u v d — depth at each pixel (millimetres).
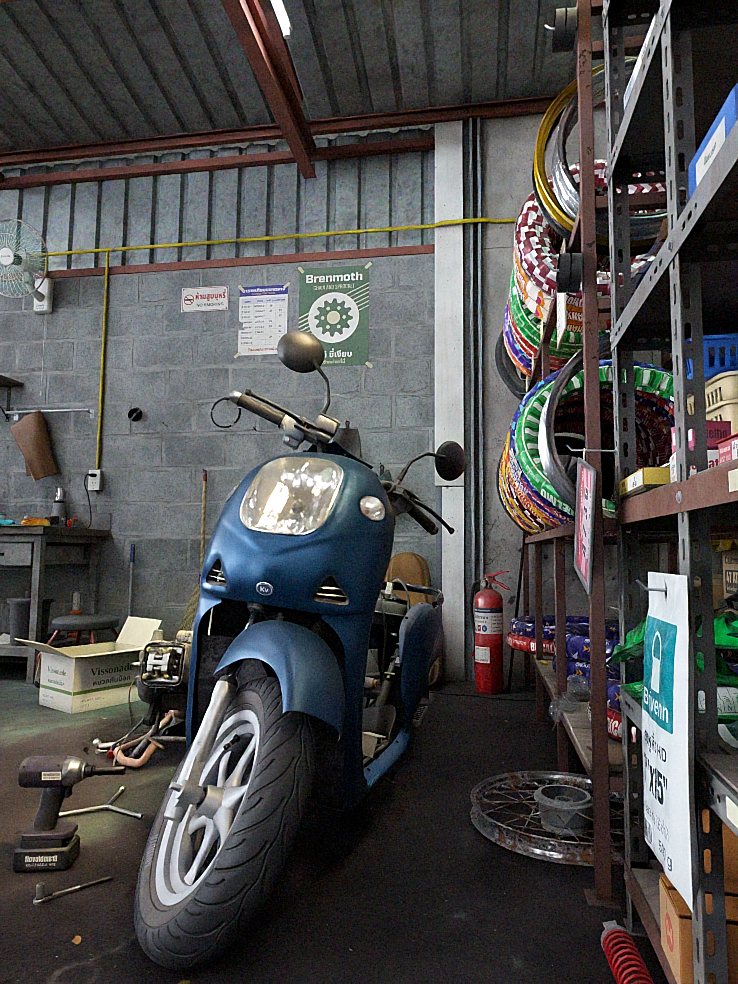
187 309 3915
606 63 1344
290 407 3753
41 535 3315
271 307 3827
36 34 3392
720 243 897
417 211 3795
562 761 1888
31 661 3257
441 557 3528
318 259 3814
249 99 3735
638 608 1248
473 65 3472
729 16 924
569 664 2144
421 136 3839
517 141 3678
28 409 4034
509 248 3629
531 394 1834
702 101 1138
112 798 1744
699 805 838
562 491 1478
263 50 3004
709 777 756
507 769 2044
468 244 3679
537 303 2124
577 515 1340
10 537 3347
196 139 4002
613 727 1475
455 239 3668
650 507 1009
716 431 948
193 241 4016
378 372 3685
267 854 959
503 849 1492
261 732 1099
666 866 774
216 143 3960
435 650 2130
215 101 3757
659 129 1214
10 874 1357
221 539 1379
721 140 740
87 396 3975
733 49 1020
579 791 1624
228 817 1121
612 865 1366
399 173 3835
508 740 2361
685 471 844
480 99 3677
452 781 1933
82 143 4091
